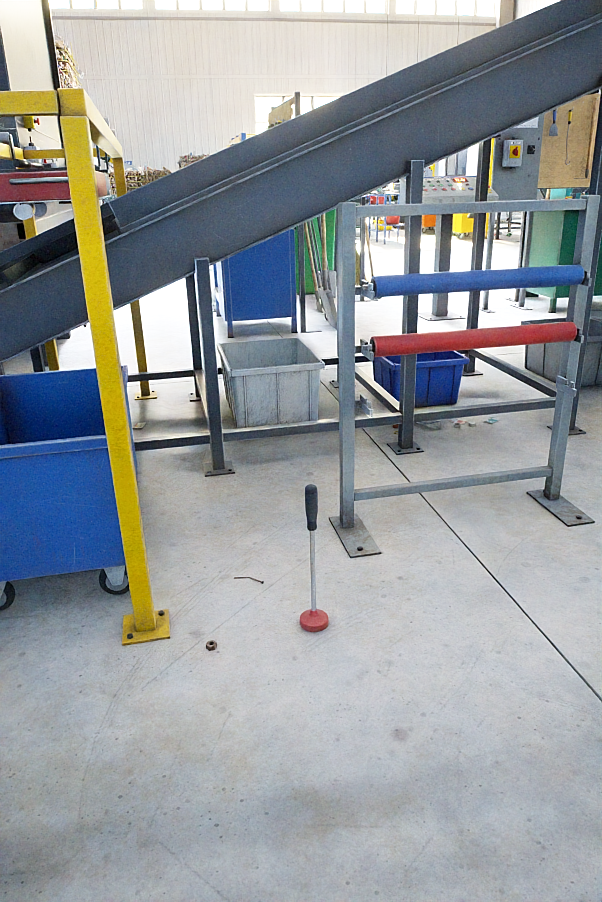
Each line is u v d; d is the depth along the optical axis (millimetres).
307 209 2355
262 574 1922
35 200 2270
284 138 2334
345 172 2335
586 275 1909
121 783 1259
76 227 1294
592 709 1399
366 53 21086
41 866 1104
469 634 1644
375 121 2292
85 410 2255
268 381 2946
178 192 2326
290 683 1502
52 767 1297
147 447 2517
